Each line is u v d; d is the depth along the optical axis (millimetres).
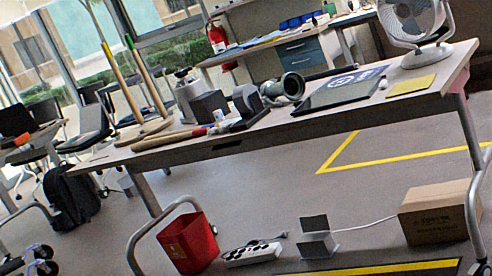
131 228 3679
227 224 3222
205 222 2818
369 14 3785
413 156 3284
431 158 3174
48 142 4154
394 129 3834
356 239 2581
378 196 2932
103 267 3213
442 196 2342
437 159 3135
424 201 2352
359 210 2850
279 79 4764
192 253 2715
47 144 4148
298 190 3360
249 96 2062
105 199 4533
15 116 4071
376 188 3033
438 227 2306
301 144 4188
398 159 3314
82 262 3393
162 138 2225
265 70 5013
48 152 4153
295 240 2764
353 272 2288
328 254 2514
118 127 4537
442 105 2049
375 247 2461
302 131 2280
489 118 3465
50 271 3276
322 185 3313
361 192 3046
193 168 4528
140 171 2666
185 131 2230
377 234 2563
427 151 3288
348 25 3905
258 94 2113
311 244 2516
